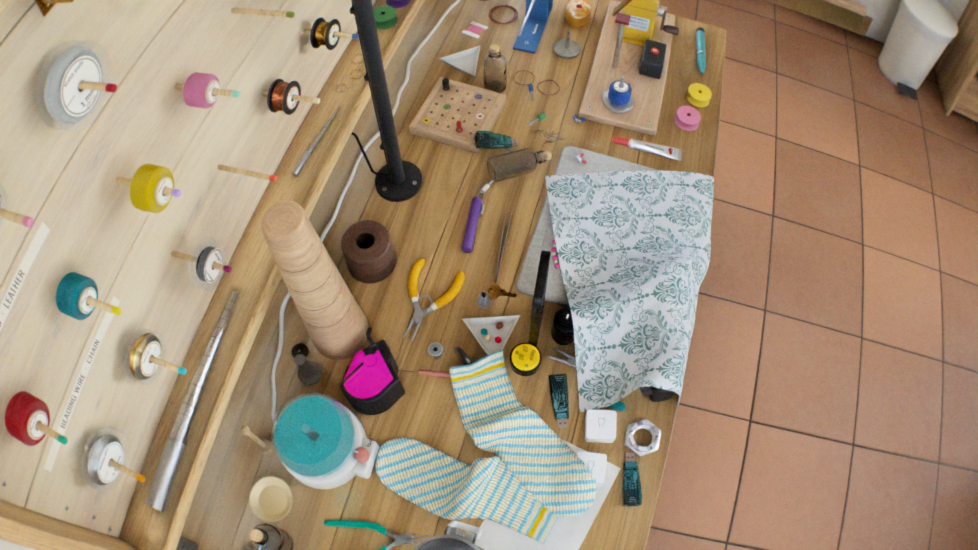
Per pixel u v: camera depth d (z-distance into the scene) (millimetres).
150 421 740
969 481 1530
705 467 1606
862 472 1573
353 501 851
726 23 2312
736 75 2185
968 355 1704
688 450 1627
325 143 943
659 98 1119
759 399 1678
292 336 954
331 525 827
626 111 1100
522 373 899
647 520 833
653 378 841
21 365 493
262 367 934
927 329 1749
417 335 952
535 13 1214
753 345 1745
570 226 1007
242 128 799
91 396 612
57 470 565
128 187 605
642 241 1001
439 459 870
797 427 1639
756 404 1672
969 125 2130
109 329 627
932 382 1674
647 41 1135
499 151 1090
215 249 707
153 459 742
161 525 706
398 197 1042
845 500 1545
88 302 522
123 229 615
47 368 533
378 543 826
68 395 572
